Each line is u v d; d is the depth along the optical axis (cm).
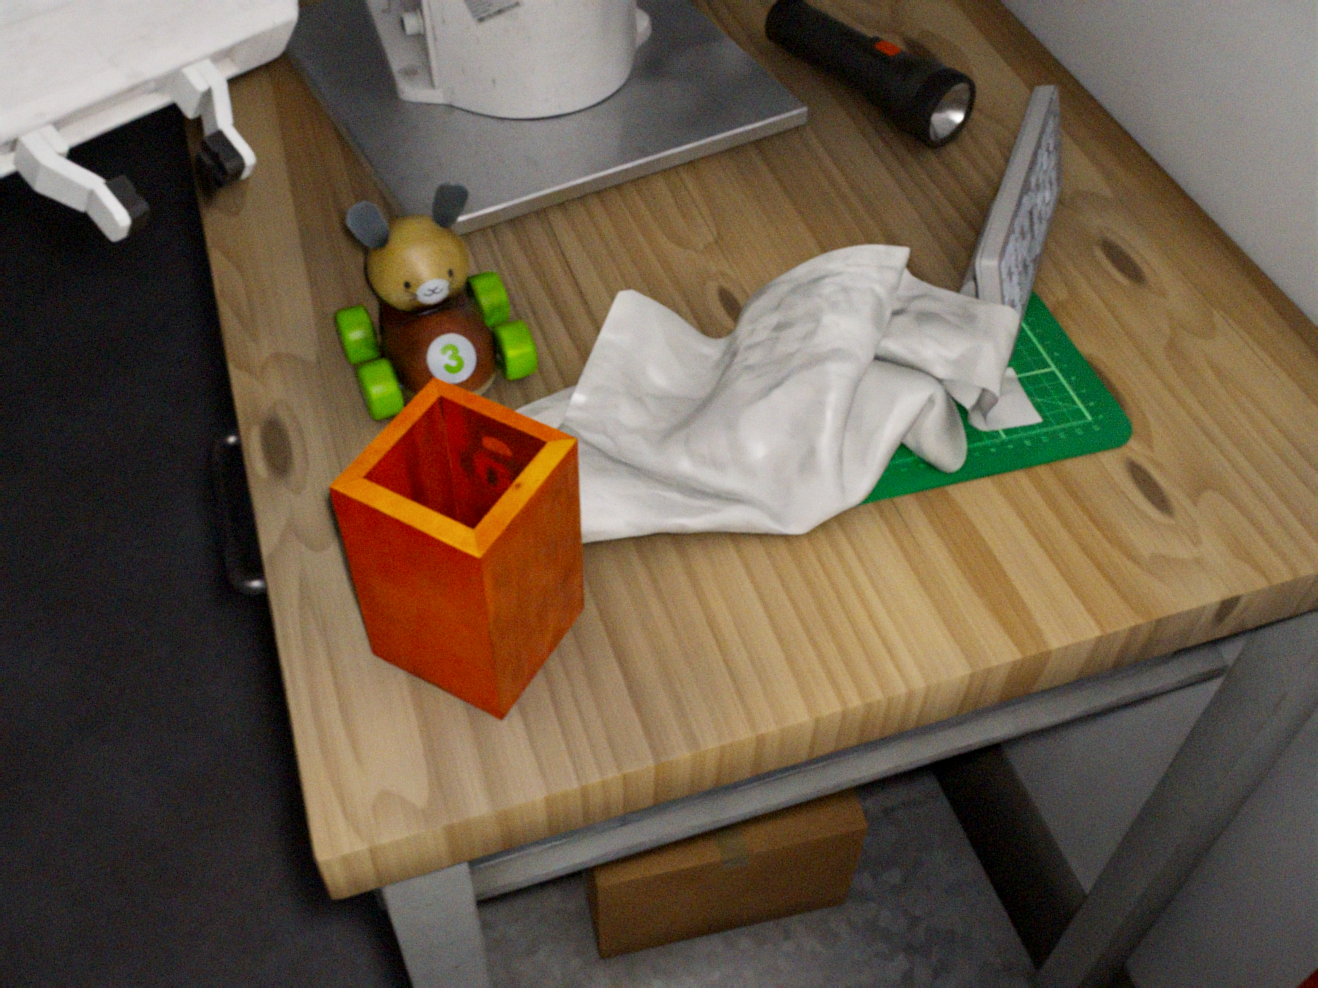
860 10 97.2
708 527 62.5
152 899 142.8
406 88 85.3
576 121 84.8
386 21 90.6
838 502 63.0
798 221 80.6
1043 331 74.1
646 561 63.2
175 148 232.7
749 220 80.6
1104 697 79.8
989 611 61.6
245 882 144.3
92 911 141.8
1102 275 77.8
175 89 56.2
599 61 85.0
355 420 68.9
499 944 122.5
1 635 164.8
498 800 54.8
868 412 64.6
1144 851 96.5
